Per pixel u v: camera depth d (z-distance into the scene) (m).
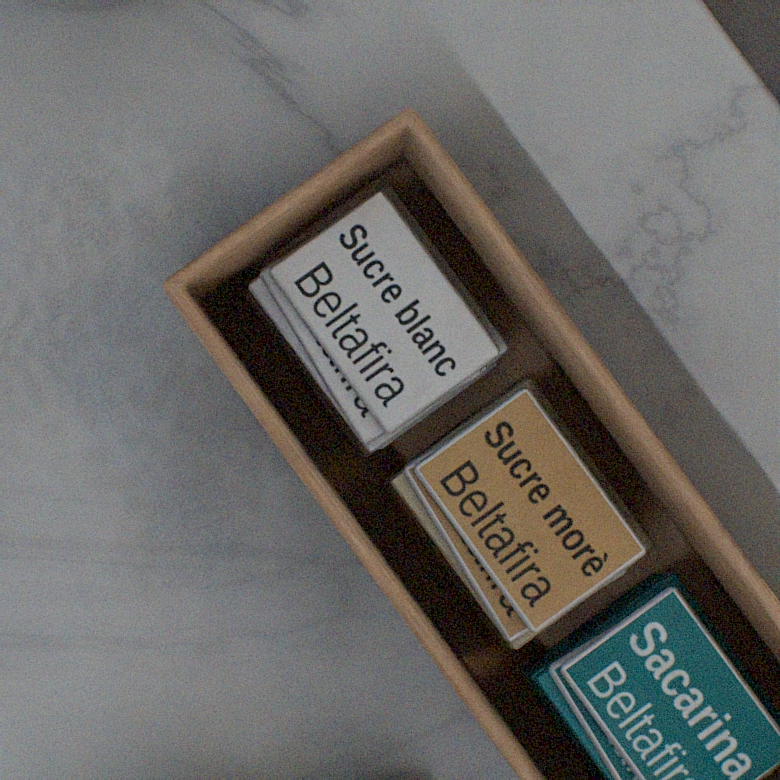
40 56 0.535
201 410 0.529
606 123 0.534
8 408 0.529
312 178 0.483
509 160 0.534
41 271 0.531
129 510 0.528
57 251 0.532
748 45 1.468
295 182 0.533
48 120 0.534
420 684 0.525
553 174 0.534
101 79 0.535
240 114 0.534
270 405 0.486
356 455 0.524
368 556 0.477
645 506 0.523
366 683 0.525
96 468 0.528
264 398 0.481
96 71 0.535
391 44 0.536
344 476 0.524
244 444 0.529
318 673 0.525
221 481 0.528
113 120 0.534
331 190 0.495
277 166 0.533
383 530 0.523
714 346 0.531
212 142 0.534
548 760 0.519
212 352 0.481
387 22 0.536
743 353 0.531
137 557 0.527
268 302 0.502
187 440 0.529
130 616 0.526
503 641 0.507
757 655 0.521
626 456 0.523
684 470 0.529
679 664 0.490
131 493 0.528
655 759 0.488
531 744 0.519
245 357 0.525
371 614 0.526
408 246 0.496
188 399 0.530
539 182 0.533
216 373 0.530
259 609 0.526
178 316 0.531
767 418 0.530
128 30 0.535
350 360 0.494
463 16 0.536
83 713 0.524
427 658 0.526
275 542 0.527
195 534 0.527
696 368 0.531
